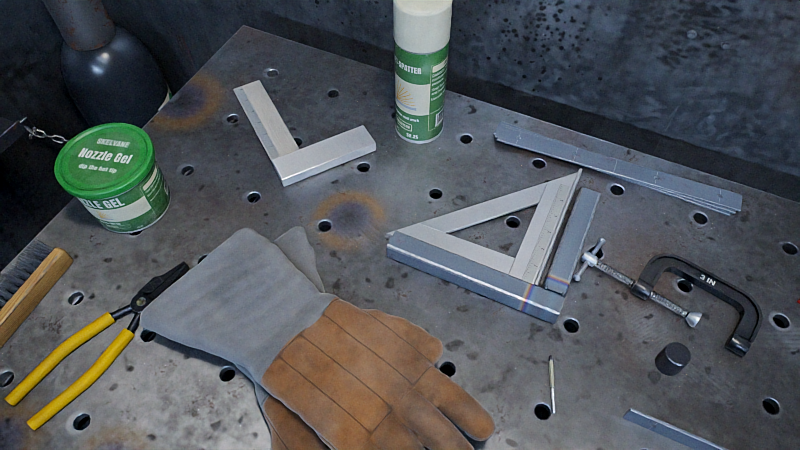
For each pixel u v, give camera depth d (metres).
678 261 0.662
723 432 0.563
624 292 0.648
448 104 0.815
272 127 0.784
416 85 0.691
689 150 0.861
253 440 0.561
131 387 0.591
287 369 0.538
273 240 0.690
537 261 0.658
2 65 1.080
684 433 0.538
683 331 0.622
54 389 0.590
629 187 0.731
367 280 0.658
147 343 0.618
